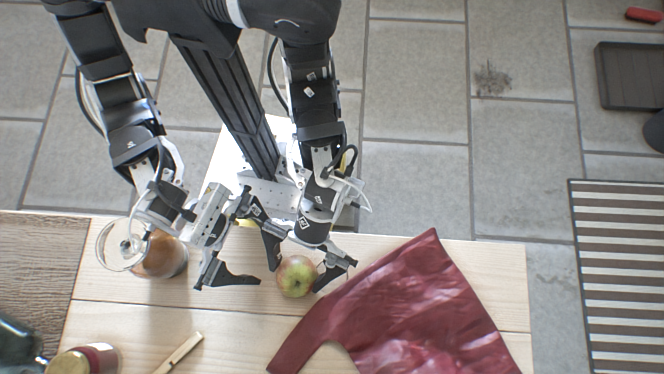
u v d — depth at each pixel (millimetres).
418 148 1651
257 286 735
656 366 1389
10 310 727
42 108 1738
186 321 719
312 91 611
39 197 1618
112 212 1598
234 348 704
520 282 728
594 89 1716
